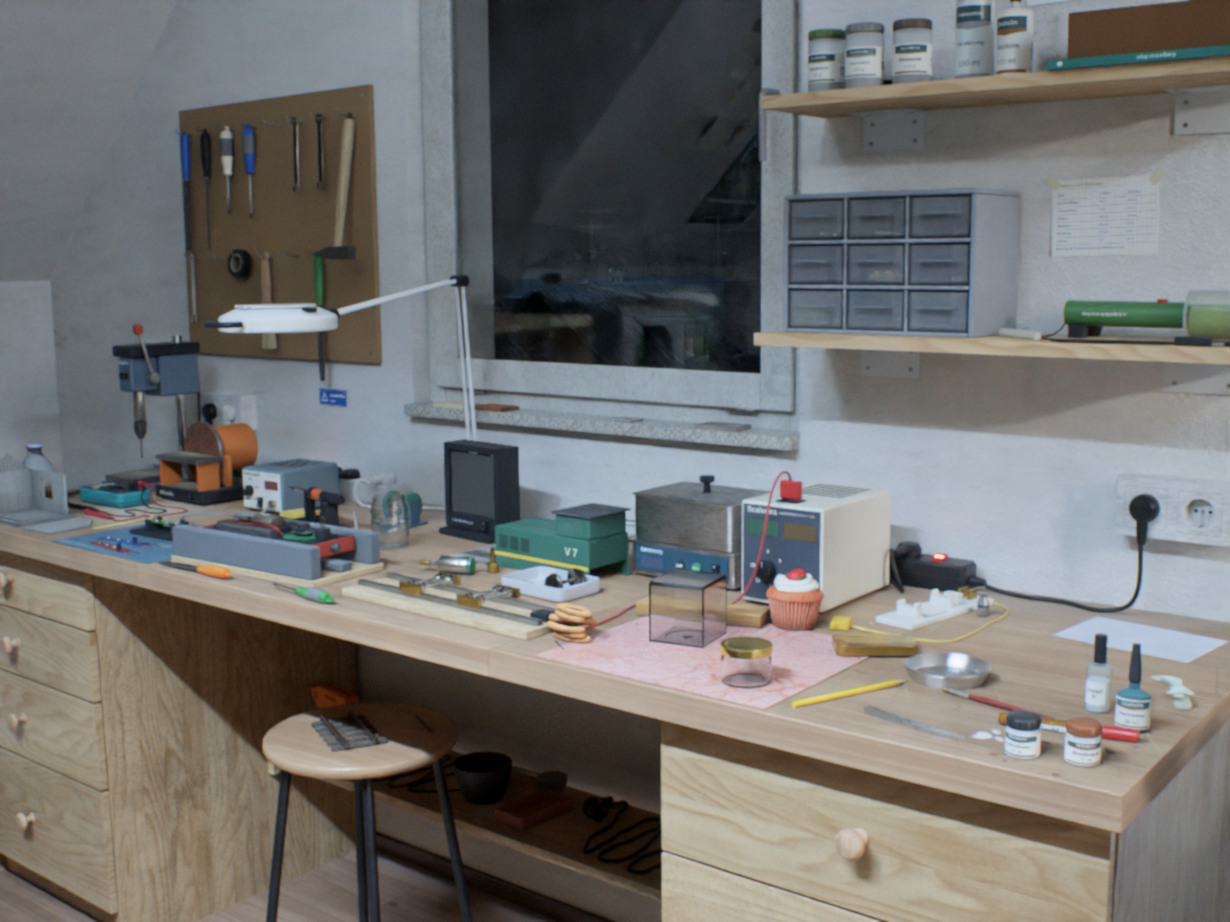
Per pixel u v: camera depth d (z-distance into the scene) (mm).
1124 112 1800
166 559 2237
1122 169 1811
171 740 2572
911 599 1935
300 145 2842
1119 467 1863
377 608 1917
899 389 2060
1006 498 1973
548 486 2535
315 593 1947
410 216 2687
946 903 1396
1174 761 1348
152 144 3202
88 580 2410
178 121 3126
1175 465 1815
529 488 2566
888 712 1435
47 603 2500
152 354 2910
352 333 2809
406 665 2850
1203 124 1735
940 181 1977
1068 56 1673
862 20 2023
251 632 2700
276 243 2930
